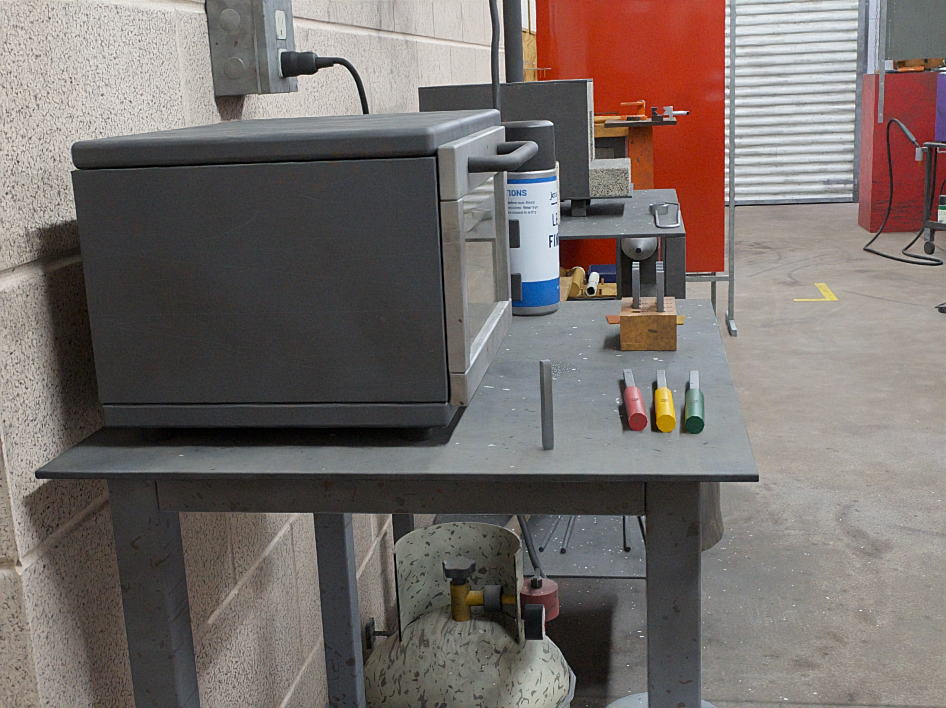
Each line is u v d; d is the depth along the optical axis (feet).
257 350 2.737
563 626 7.830
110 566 3.203
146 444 2.876
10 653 2.804
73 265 3.013
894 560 8.614
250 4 3.914
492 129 3.265
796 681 6.995
